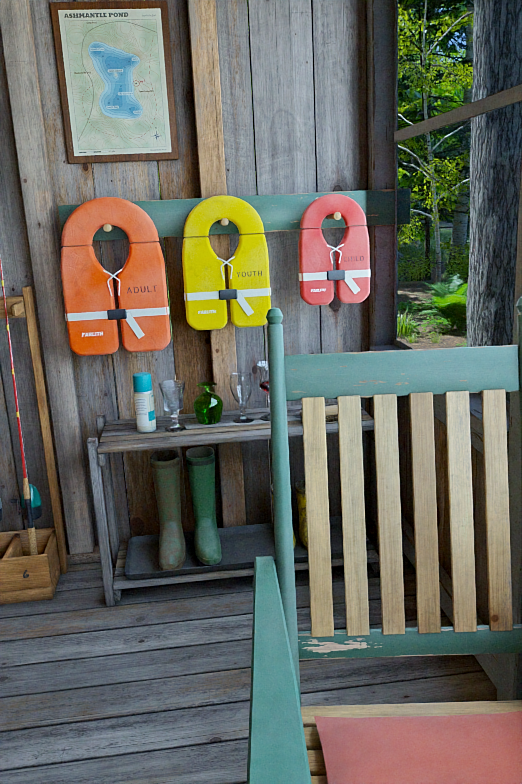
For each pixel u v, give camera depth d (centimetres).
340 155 246.9
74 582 253.2
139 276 230.5
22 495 243.4
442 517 220.6
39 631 223.9
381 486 126.2
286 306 258.0
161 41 229.3
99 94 230.9
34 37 225.6
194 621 225.2
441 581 215.0
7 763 169.9
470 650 127.1
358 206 234.9
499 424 125.3
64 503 259.3
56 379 247.4
